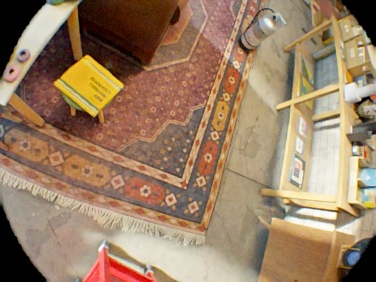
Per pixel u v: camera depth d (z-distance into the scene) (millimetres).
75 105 783
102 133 1099
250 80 1816
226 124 1578
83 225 975
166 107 1329
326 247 975
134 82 1240
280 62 2142
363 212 1174
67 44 1055
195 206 1326
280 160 1862
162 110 1311
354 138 1146
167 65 1383
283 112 2006
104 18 850
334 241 942
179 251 1221
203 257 1299
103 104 826
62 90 746
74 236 942
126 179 1128
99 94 822
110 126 1127
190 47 1513
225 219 1437
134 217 1119
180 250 1226
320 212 1487
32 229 839
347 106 1279
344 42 1527
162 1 638
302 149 1696
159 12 701
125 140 1159
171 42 1431
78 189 990
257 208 1617
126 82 1213
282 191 1460
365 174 1189
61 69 1024
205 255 1309
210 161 1444
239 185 1554
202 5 1662
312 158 1777
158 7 675
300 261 1072
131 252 1075
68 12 606
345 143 1155
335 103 1762
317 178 1645
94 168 1049
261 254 1570
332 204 1369
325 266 923
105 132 1108
